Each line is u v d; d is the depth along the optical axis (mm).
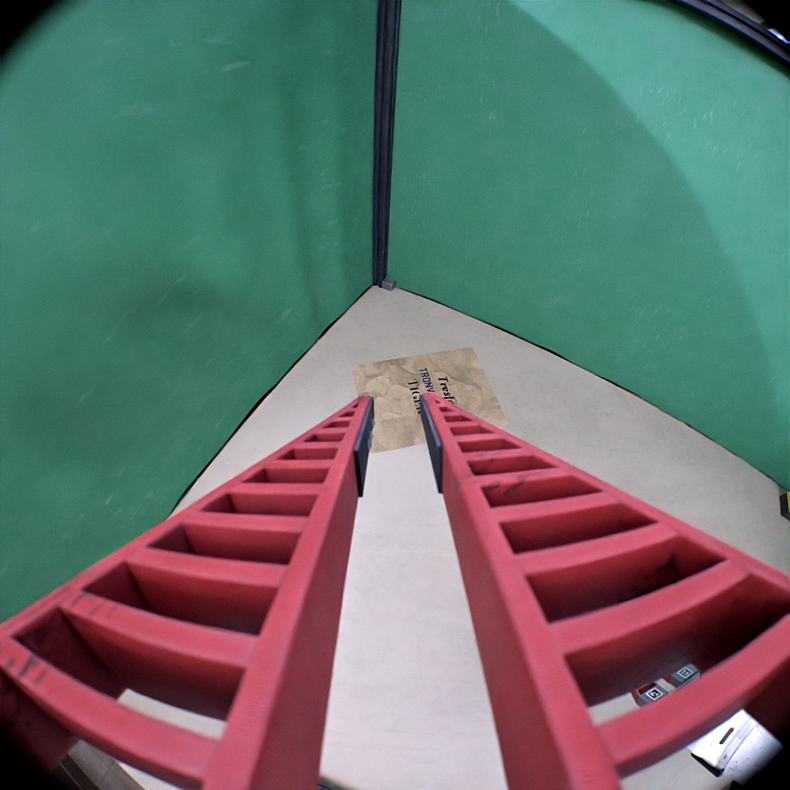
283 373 707
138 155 229
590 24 250
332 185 545
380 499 570
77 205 197
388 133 550
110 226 244
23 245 163
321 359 743
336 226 625
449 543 530
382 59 422
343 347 766
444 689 388
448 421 85
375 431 646
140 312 331
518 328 806
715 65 187
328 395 688
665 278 501
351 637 433
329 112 428
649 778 231
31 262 178
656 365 650
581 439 659
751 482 592
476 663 413
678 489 590
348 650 420
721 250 393
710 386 583
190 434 506
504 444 66
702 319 506
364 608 462
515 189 548
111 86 154
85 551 338
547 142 448
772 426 517
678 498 577
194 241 361
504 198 574
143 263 306
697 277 458
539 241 609
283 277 563
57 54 87
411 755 319
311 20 276
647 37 219
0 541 195
